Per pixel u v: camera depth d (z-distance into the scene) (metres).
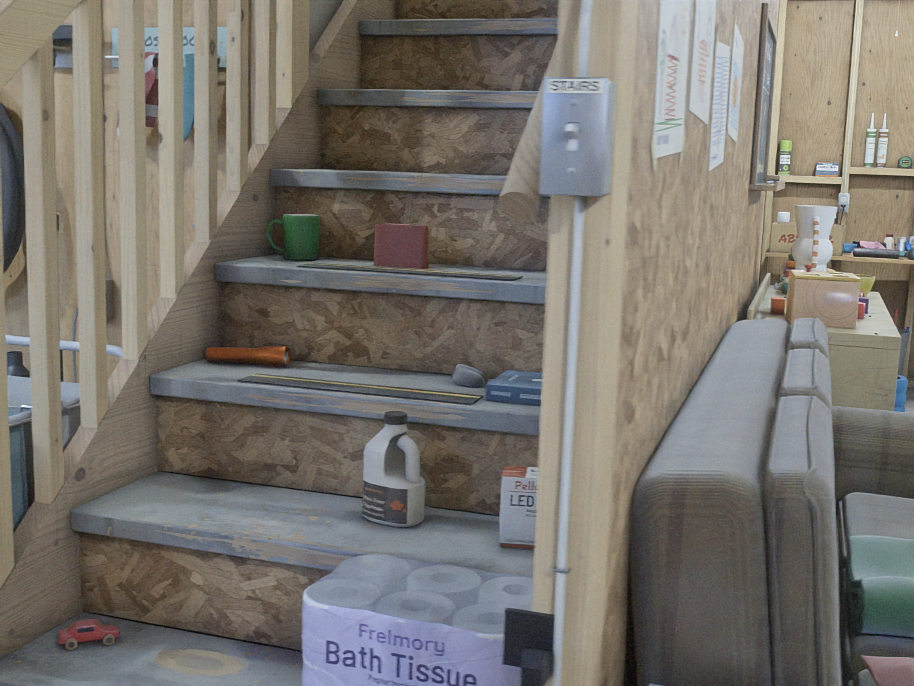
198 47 2.197
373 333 2.216
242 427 2.061
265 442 2.050
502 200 1.169
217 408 2.071
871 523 2.417
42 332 1.792
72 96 2.810
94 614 1.922
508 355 2.136
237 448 2.071
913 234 6.168
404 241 2.295
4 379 1.704
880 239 6.285
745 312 3.366
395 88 2.887
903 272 6.273
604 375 1.070
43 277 1.776
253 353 2.190
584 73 1.006
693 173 1.678
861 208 6.292
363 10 2.890
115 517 1.854
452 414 1.900
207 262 2.248
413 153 2.643
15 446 1.903
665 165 1.369
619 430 1.187
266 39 2.426
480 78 2.814
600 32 1.019
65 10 1.766
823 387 1.798
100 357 1.934
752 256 3.496
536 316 2.107
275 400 2.001
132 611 1.902
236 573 1.826
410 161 2.649
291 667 1.748
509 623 1.125
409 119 2.634
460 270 2.278
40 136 1.740
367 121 2.667
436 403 1.912
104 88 2.778
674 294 1.567
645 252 1.265
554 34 2.721
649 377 1.384
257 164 2.415
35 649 1.777
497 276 2.151
